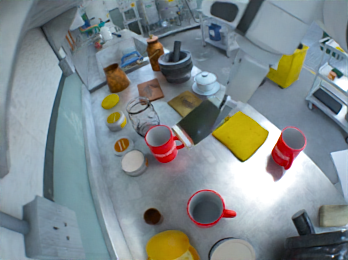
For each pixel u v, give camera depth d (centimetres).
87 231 26.6
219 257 22.1
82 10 121.1
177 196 41.6
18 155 18.9
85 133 54.7
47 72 43.5
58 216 17.0
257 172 40.5
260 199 35.4
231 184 40.3
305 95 164.0
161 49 79.2
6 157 12.1
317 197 29.6
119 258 26.6
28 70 30.8
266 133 46.4
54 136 34.5
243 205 35.7
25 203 15.6
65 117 46.4
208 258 27.0
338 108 117.1
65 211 19.3
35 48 37.8
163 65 67.9
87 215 30.7
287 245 20.6
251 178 39.9
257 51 15.7
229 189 39.6
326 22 9.7
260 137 46.0
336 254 10.4
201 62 258.8
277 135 46.1
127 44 158.6
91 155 48.4
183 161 48.5
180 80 73.6
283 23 11.0
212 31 264.9
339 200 25.7
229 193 38.9
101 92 87.2
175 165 48.2
